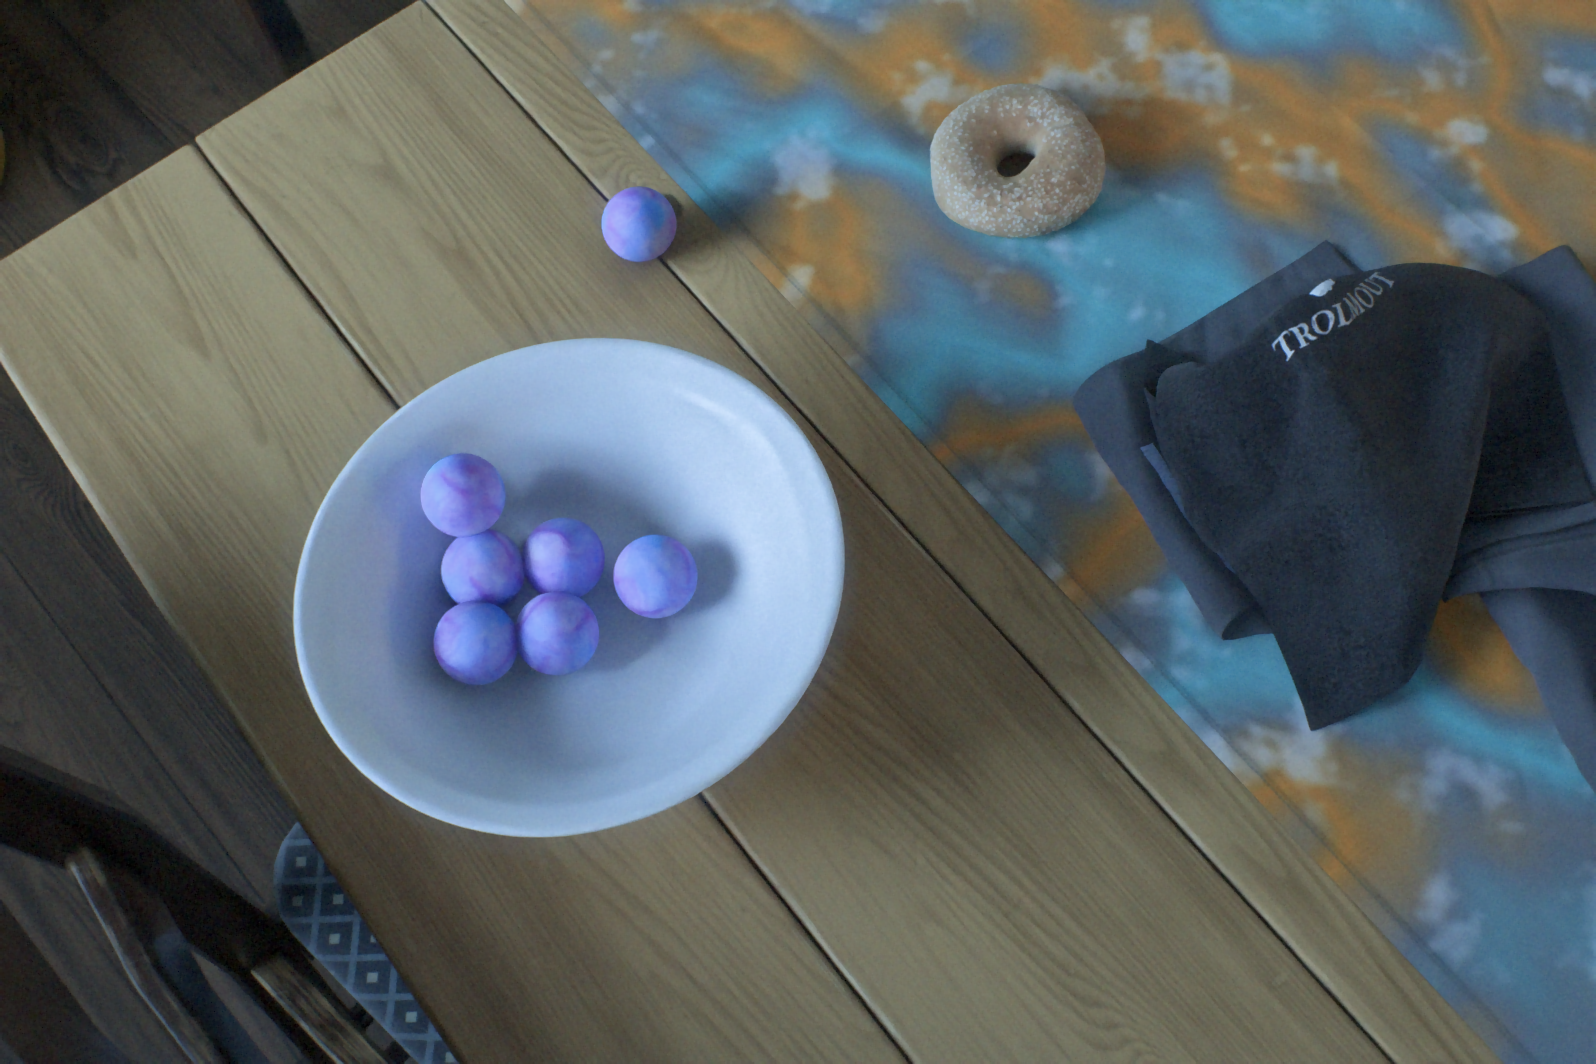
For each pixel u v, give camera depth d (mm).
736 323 992
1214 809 851
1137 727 872
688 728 860
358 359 1008
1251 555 878
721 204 1026
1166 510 904
